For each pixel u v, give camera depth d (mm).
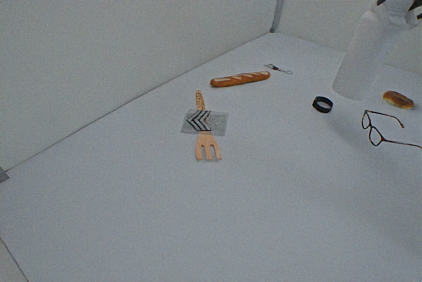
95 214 392
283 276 331
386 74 1000
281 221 406
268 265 344
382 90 861
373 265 347
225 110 666
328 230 393
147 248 354
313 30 1247
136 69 641
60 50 443
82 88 524
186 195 439
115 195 426
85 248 344
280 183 474
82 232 364
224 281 323
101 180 450
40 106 456
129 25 557
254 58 991
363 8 1054
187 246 362
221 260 347
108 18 501
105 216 391
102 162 487
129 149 523
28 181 431
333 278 330
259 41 1187
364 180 490
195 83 779
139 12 563
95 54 514
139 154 513
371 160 542
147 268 330
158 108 654
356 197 452
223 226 394
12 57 379
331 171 507
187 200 431
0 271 242
